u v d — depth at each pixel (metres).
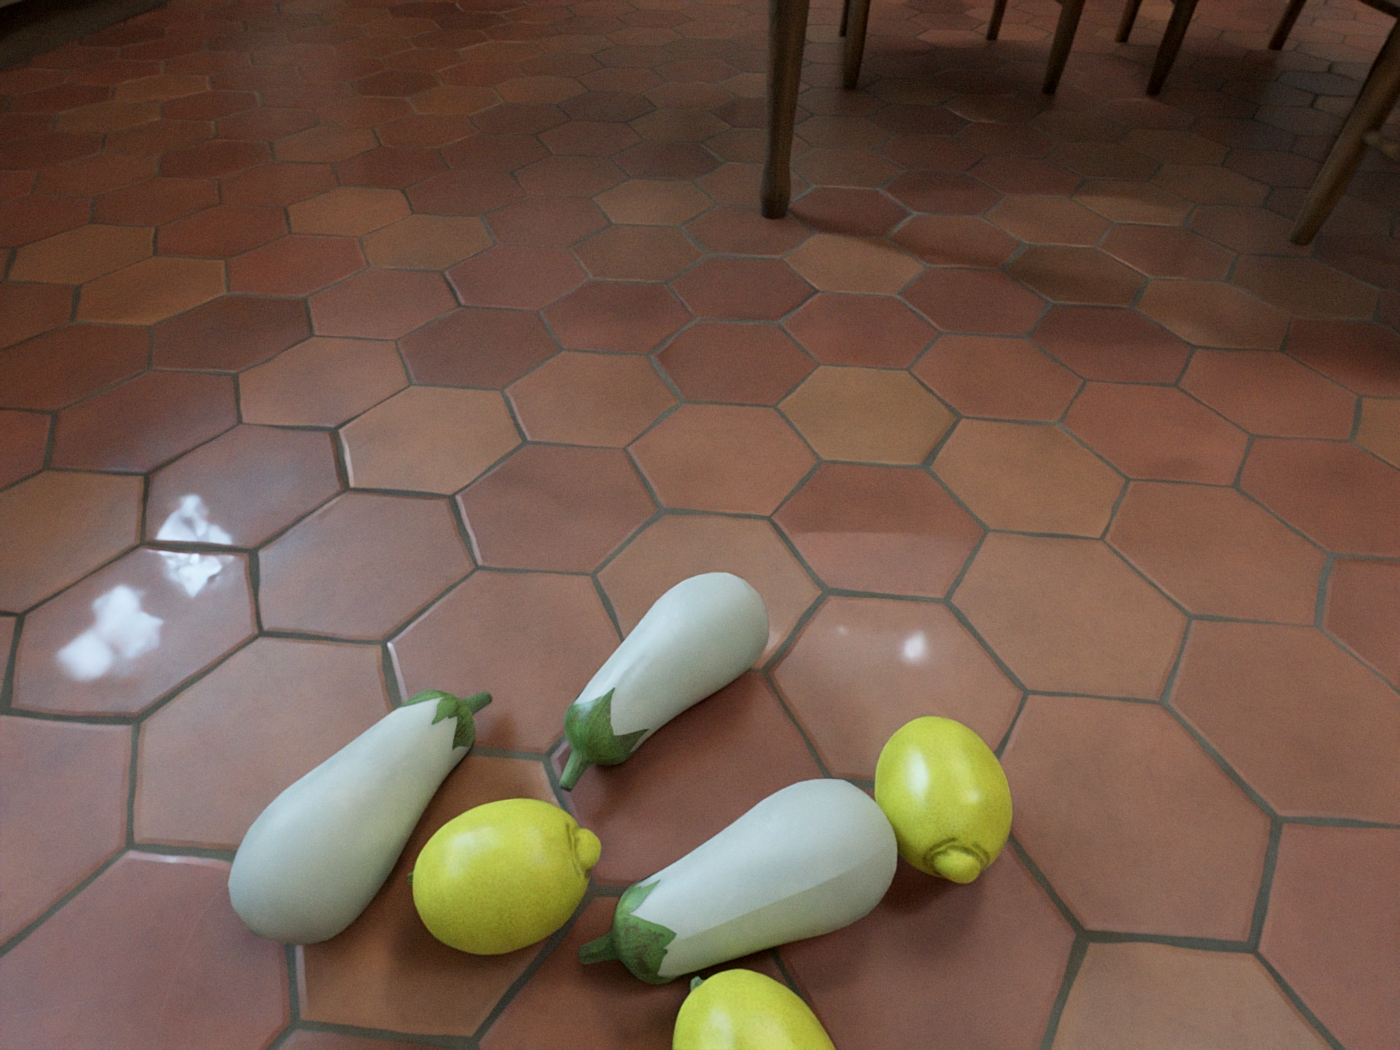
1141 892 0.456
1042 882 0.459
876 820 0.416
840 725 0.531
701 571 0.628
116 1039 0.398
